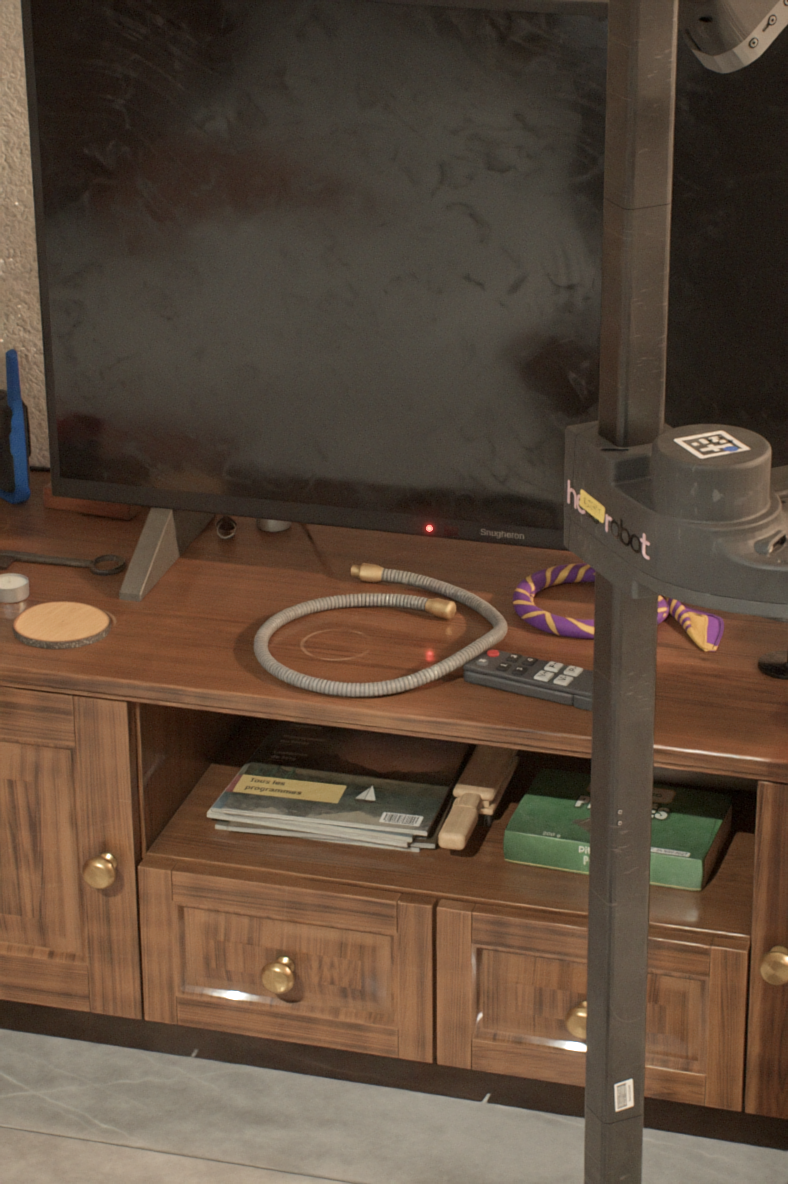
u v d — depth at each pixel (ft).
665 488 7.013
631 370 7.177
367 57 9.349
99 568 10.243
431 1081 10.465
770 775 8.985
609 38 6.929
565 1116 10.273
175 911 9.814
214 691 9.396
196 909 9.815
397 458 9.878
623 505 7.164
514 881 9.650
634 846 7.735
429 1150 10.099
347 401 9.843
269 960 9.791
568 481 7.409
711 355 9.437
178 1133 10.198
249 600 10.000
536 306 9.529
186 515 10.344
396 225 9.547
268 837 9.919
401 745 10.328
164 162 9.677
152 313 9.907
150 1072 10.528
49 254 9.922
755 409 9.470
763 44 7.206
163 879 9.770
